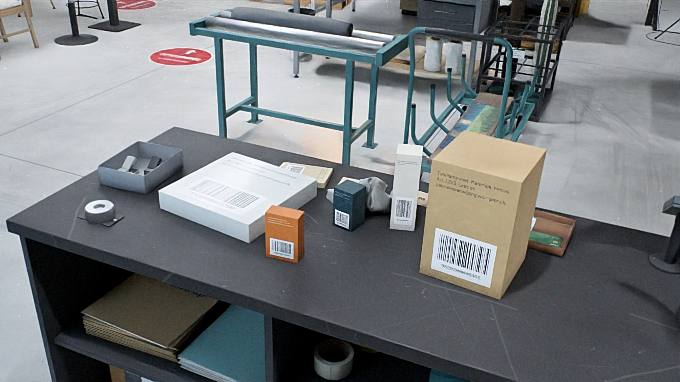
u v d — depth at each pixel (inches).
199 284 60.17
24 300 114.03
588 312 57.96
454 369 52.21
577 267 64.13
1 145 169.01
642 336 55.35
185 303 79.75
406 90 217.62
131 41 256.80
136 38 260.77
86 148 169.24
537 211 71.93
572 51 266.76
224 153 84.21
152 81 216.50
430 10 196.14
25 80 212.97
